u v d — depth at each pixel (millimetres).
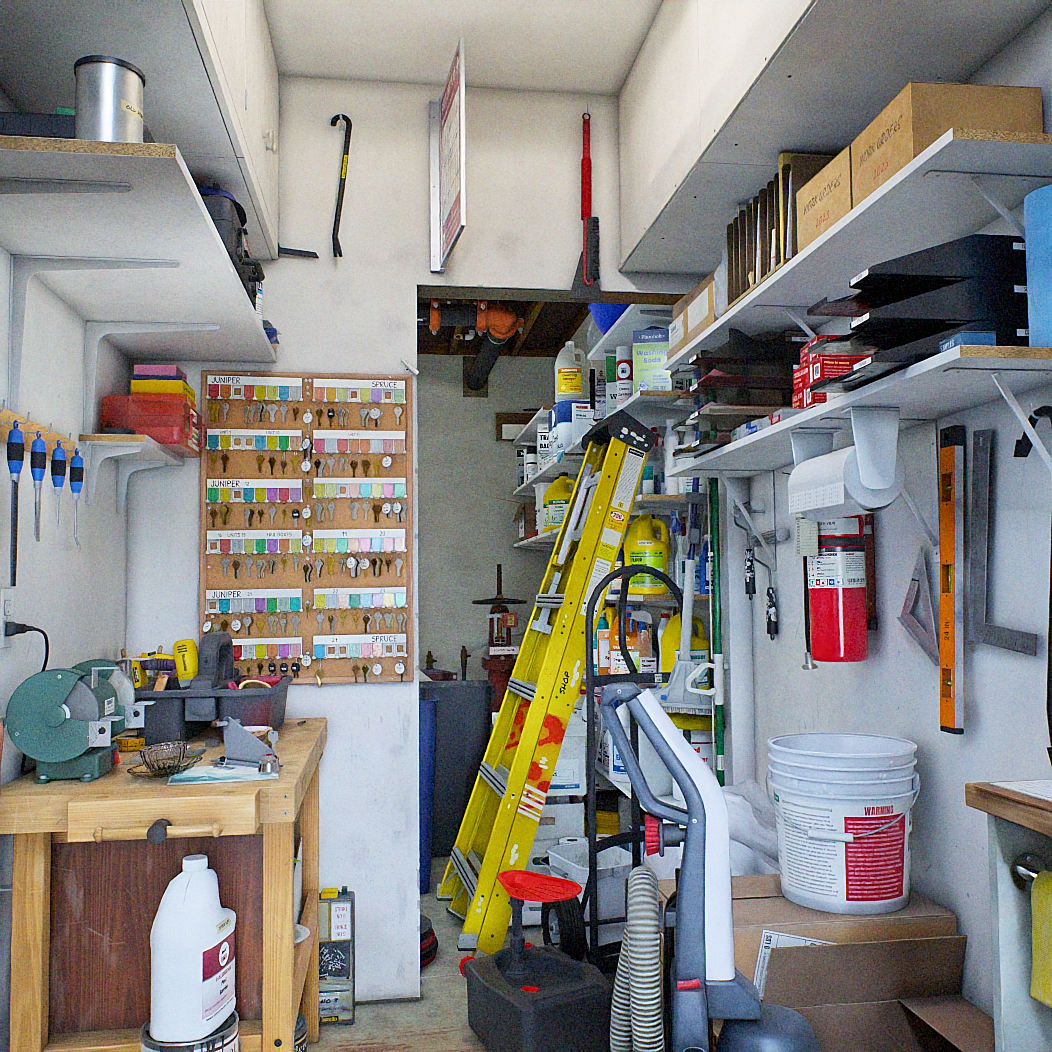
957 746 1993
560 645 3240
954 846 2004
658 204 2678
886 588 2275
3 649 1939
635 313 3459
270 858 1953
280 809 1874
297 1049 2283
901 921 1963
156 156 1547
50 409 2214
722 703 3090
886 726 2276
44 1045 1896
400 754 2942
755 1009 1448
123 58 1837
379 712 2939
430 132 3036
